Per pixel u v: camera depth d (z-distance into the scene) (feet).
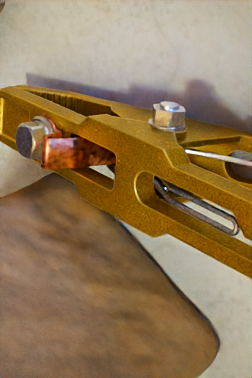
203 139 1.141
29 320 1.116
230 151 1.195
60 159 1.168
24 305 1.129
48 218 1.270
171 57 1.244
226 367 1.349
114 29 1.281
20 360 1.063
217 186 0.967
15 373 1.045
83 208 1.334
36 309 1.137
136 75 1.284
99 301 1.223
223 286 1.309
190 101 1.248
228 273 1.298
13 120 1.295
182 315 1.308
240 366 1.335
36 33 1.358
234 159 1.136
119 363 1.165
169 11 1.225
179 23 1.222
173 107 1.106
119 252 1.320
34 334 1.105
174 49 1.238
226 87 1.212
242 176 1.223
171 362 1.223
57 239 1.256
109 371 1.144
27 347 1.084
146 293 1.299
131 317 1.245
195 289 1.338
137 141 1.065
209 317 1.339
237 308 1.307
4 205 1.228
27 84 1.397
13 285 1.141
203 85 1.230
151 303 1.292
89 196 1.164
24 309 1.124
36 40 1.362
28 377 1.054
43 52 1.362
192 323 1.307
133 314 1.252
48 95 1.313
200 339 1.293
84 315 1.185
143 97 1.288
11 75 1.409
